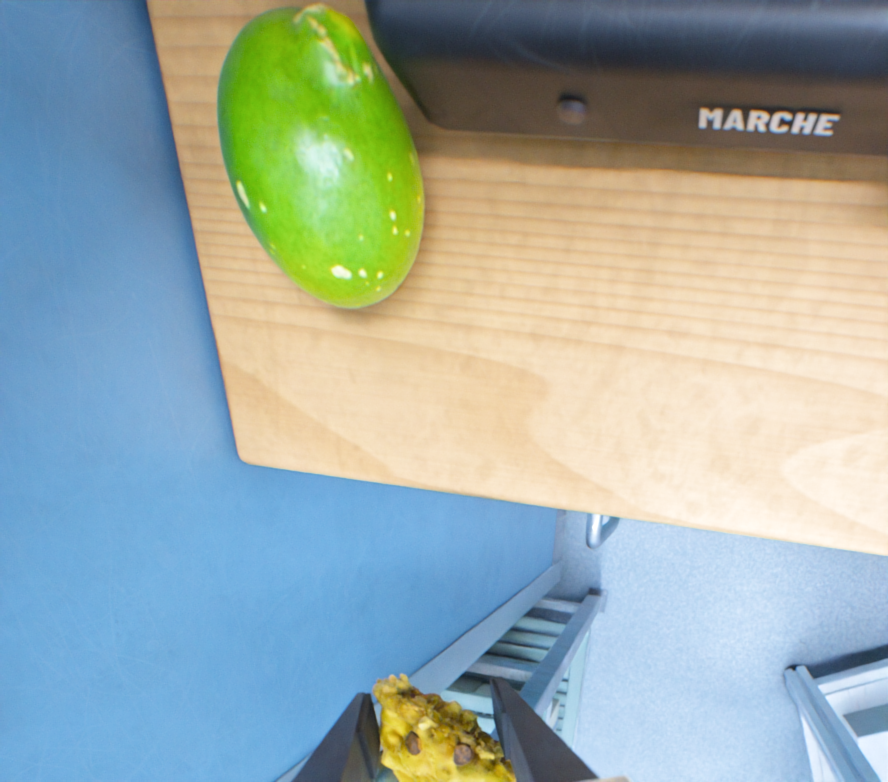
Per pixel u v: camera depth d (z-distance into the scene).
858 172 0.145
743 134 0.132
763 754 1.179
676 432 0.185
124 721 0.199
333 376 0.198
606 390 0.183
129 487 0.183
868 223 0.150
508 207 0.163
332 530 0.300
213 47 0.158
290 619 0.280
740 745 1.179
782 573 0.974
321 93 0.124
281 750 0.295
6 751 0.162
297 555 0.275
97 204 0.157
